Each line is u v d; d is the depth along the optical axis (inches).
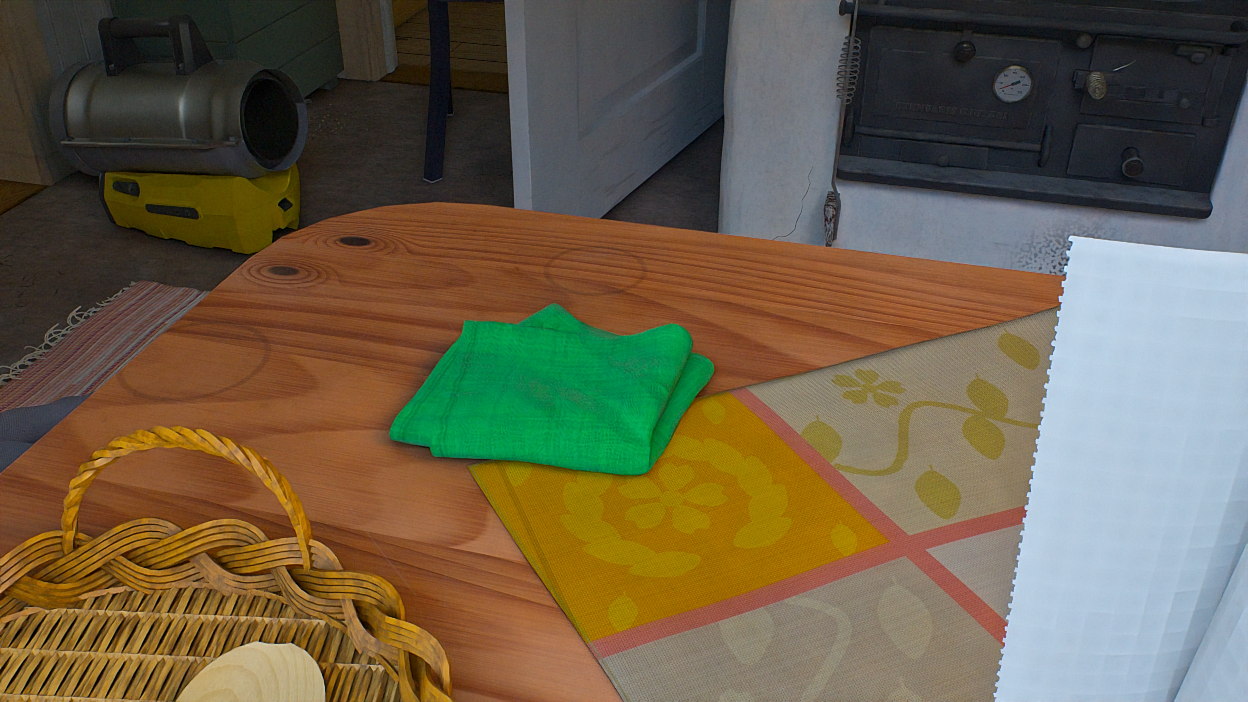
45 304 84.39
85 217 96.74
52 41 100.58
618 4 89.35
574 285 26.40
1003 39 70.41
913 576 18.31
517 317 25.17
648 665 16.69
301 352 23.93
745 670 16.65
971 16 67.09
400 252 27.75
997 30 70.70
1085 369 9.05
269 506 19.76
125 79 87.84
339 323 24.93
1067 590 9.79
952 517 19.53
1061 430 9.29
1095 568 9.65
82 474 16.88
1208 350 8.70
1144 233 74.62
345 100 120.68
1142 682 10.19
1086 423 9.19
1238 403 8.85
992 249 77.92
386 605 16.47
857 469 20.63
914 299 25.91
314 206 98.73
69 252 91.36
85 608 17.41
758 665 16.73
